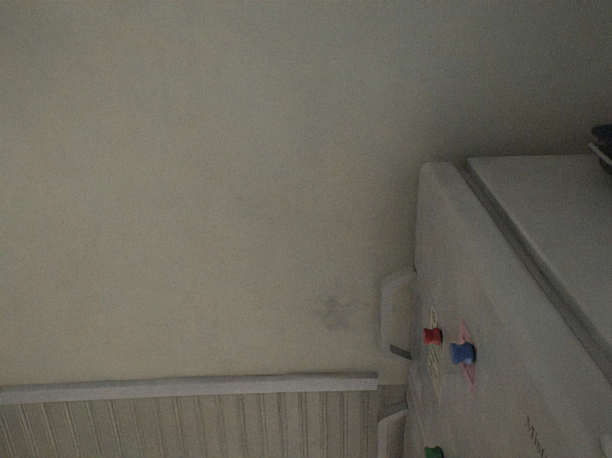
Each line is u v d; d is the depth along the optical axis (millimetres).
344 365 1316
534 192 867
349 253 1175
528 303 616
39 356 1282
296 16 957
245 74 1000
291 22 961
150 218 1128
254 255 1173
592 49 994
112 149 1060
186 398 1351
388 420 1236
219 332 1264
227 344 1280
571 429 470
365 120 1042
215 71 996
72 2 943
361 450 1443
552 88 1023
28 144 1053
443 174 948
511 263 690
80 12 950
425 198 965
